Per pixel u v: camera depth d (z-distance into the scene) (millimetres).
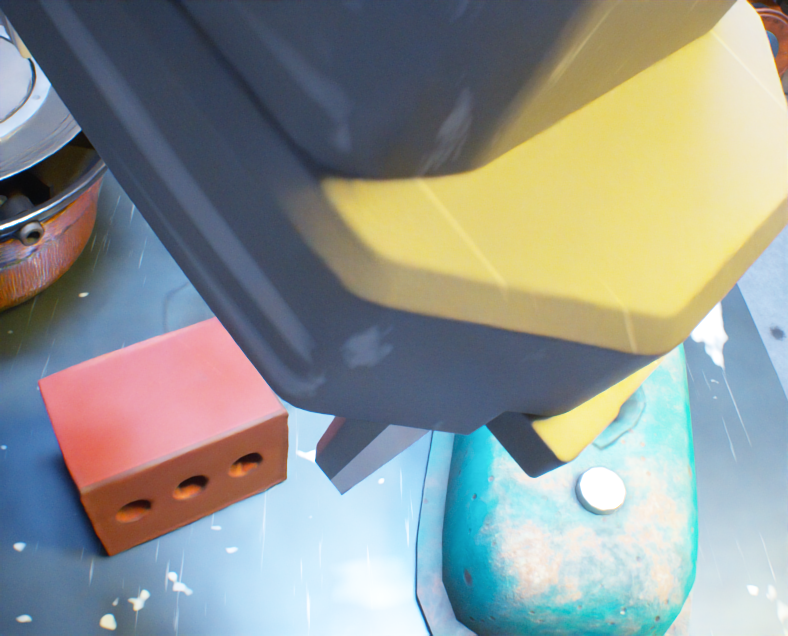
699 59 62
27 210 260
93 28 51
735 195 56
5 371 300
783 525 319
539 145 50
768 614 288
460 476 286
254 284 52
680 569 250
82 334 322
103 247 358
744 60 65
